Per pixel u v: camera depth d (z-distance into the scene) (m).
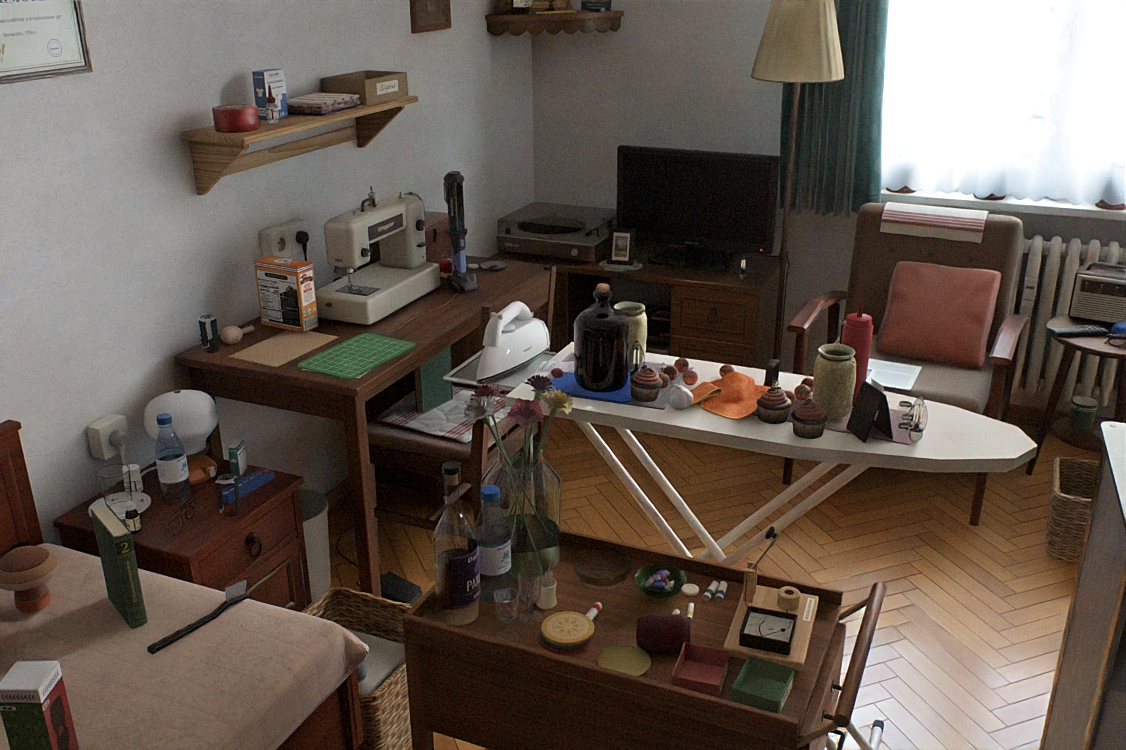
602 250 4.100
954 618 2.846
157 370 2.637
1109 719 1.699
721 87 4.033
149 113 2.489
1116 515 1.750
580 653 1.753
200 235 2.705
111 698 1.792
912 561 3.111
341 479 3.475
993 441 1.913
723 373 2.180
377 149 3.382
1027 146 3.516
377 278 2.988
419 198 3.090
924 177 3.682
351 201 3.293
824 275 4.131
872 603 1.774
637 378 2.076
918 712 2.500
